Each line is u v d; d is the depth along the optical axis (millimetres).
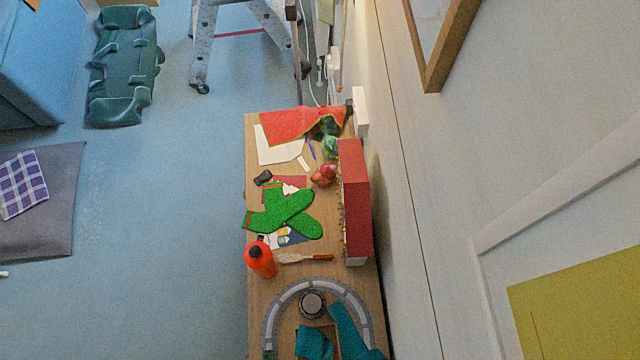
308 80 2451
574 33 280
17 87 1926
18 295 1942
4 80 1862
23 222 2022
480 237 418
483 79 430
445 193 586
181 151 2261
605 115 258
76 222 2095
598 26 256
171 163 2231
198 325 1881
